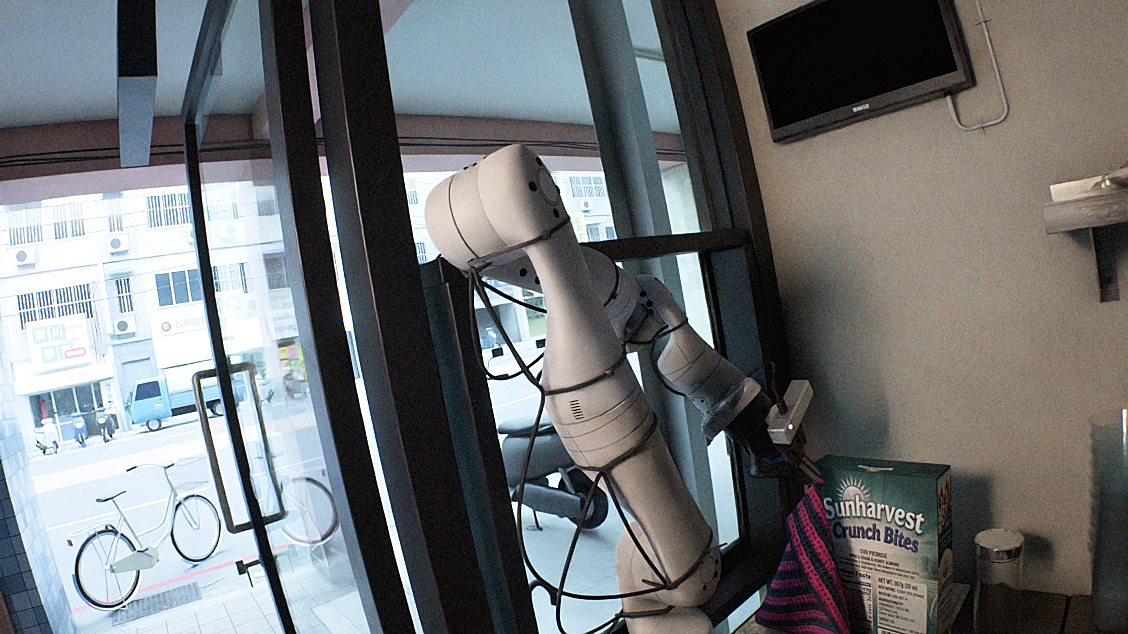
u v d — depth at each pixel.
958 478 0.857
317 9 0.614
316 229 0.615
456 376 0.664
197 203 1.326
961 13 0.726
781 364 1.072
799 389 0.704
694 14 1.045
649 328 0.739
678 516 0.563
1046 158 0.680
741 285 1.042
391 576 0.633
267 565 1.360
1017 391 0.767
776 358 1.061
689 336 0.732
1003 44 0.690
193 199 1.320
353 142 0.586
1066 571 0.716
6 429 2.661
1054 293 0.704
